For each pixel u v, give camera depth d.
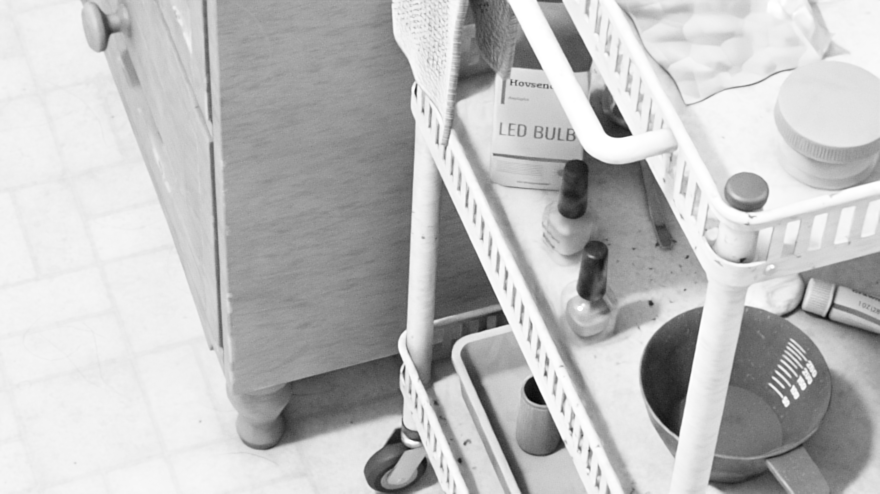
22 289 2.175
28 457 2.071
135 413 2.102
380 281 1.943
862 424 1.573
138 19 1.969
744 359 1.573
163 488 2.058
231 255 1.860
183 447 2.083
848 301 1.604
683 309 1.623
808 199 1.274
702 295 1.630
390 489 2.053
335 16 1.707
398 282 1.952
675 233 1.660
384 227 1.895
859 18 1.352
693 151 1.227
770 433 1.562
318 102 1.766
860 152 1.253
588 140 1.239
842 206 1.220
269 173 1.805
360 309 1.962
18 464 2.067
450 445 1.929
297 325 1.950
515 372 1.967
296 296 1.922
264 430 2.065
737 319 1.274
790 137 1.260
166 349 2.142
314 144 1.798
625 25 1.276
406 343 1.930
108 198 2.240
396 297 1.965
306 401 2.115
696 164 1.222
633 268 1.641
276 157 1.795
